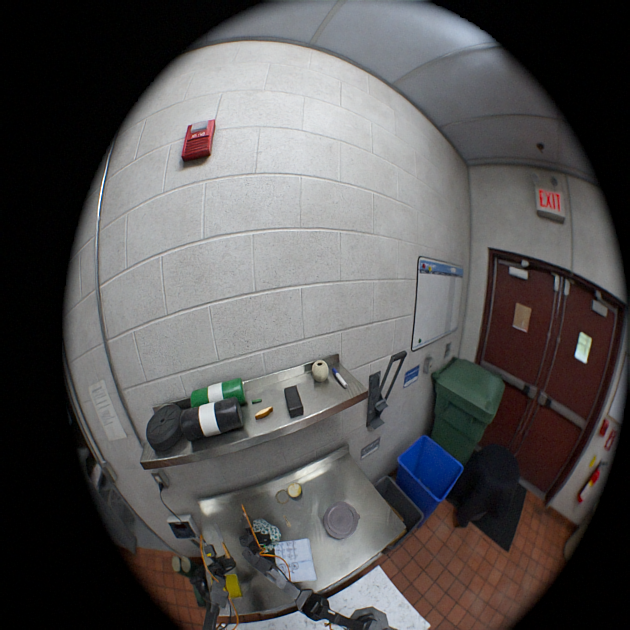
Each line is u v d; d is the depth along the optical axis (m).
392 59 0.353
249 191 0.493
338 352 0.912
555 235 0.619
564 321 0.768
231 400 0.483
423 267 1.109
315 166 0.593
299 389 0.716
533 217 0.792
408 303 1.125
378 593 0.449
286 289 0.688
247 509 0.695
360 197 0.747
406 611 0.332
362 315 0.937
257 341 0.672
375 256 0.886
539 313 1.060
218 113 0.282
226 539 0.503
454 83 0.366
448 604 0.471
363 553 0.569
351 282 0.849
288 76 0.344
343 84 0.475
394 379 1.029
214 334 0.562
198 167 0.340
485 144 0.773
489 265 1.445
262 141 0.442
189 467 0.563
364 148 0.671
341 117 0.555
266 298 0.652
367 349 1.019
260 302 0.642
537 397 1.120
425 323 1.288
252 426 0.520
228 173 0.421
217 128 0.314
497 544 0.722
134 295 0.306
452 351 1.791
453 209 1.214
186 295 0.461
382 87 0.565
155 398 0.428
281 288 0.676
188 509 0.564
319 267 0.741
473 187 1.287
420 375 1.460
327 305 0.811
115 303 0.237
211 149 0.341
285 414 0.587
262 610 0.260
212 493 0.661
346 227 0.756
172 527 0.412
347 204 0.724
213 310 0.540
